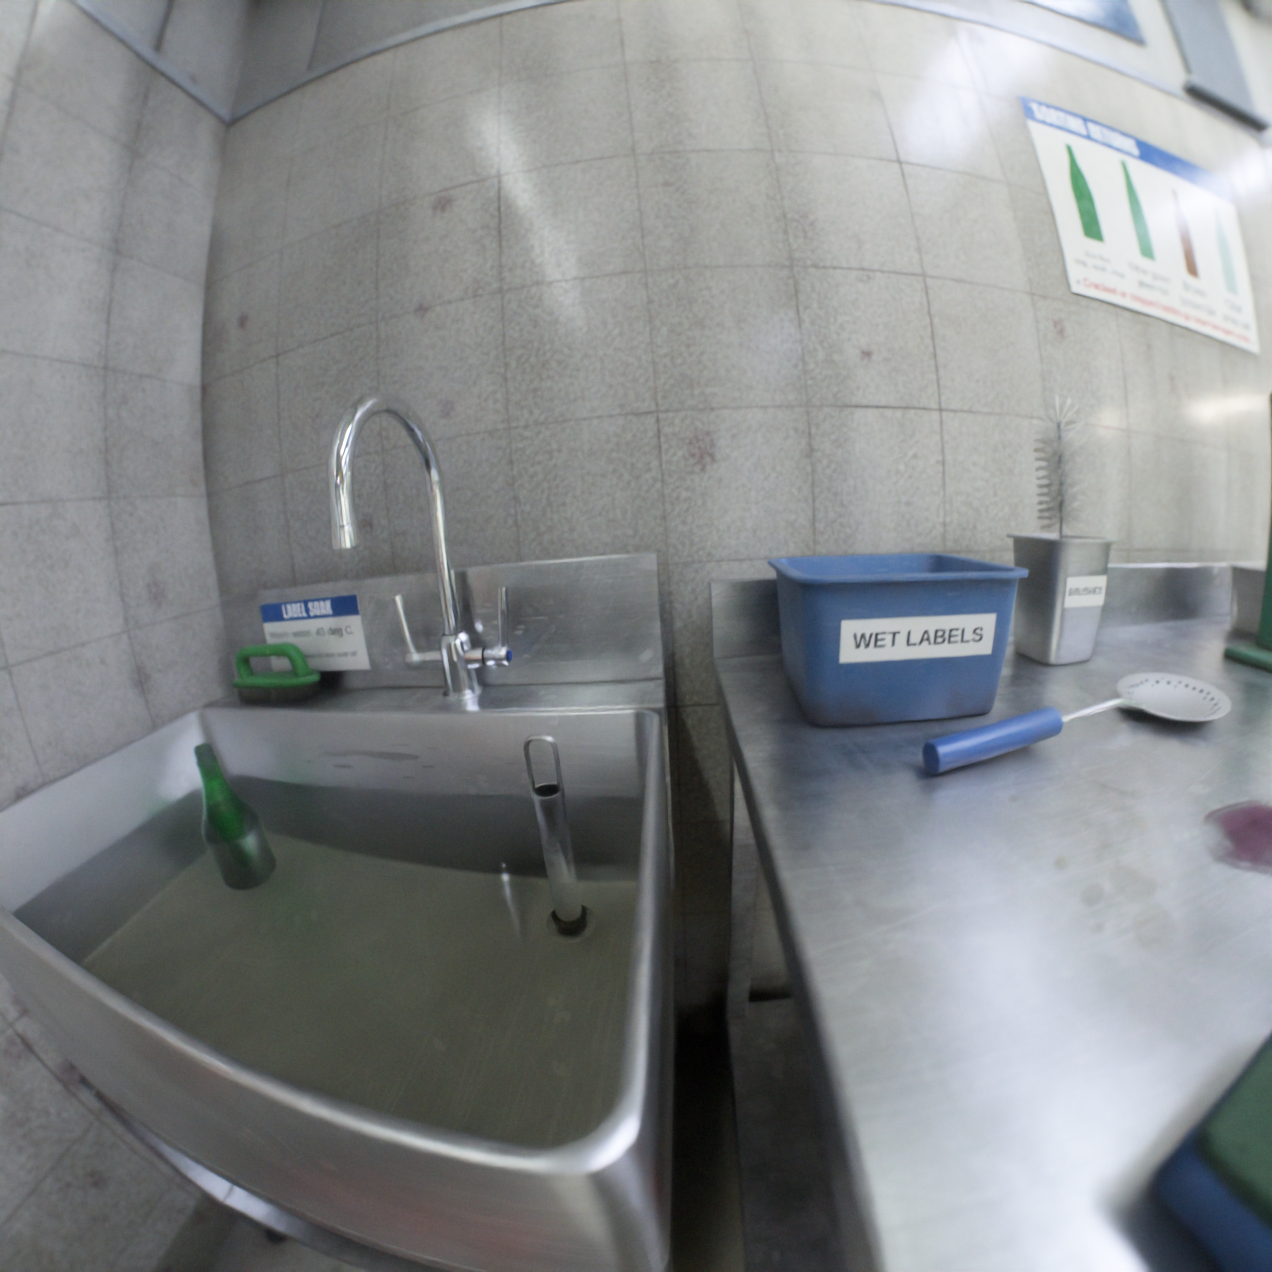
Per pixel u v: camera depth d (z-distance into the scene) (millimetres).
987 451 564
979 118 432
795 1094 542
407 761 556
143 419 508
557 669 619
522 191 530
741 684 512
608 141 505
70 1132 201
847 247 520
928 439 570
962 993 135
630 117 492
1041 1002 118
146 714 526
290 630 637
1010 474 568
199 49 351
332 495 356
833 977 159
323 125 500
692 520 619
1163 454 524
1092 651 441
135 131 324
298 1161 138
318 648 639
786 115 474
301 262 563
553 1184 105
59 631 388
